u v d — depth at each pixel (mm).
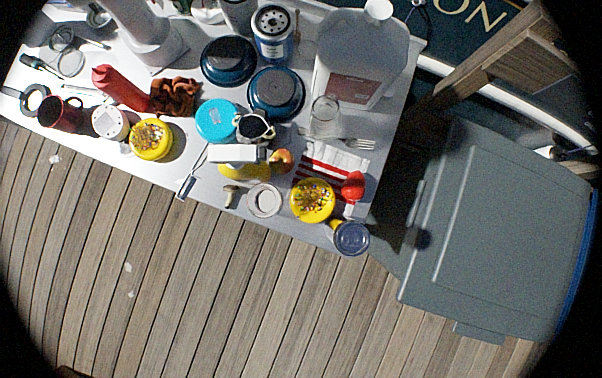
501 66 490
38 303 1441
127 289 1462
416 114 857
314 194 600
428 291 648
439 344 1438
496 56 479
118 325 1439
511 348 1430
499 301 624
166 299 1458
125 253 1482
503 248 638
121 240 1489
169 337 1436
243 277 1473
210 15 657
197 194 640
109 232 1494
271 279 1474
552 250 637
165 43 606
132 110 661
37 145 1544
